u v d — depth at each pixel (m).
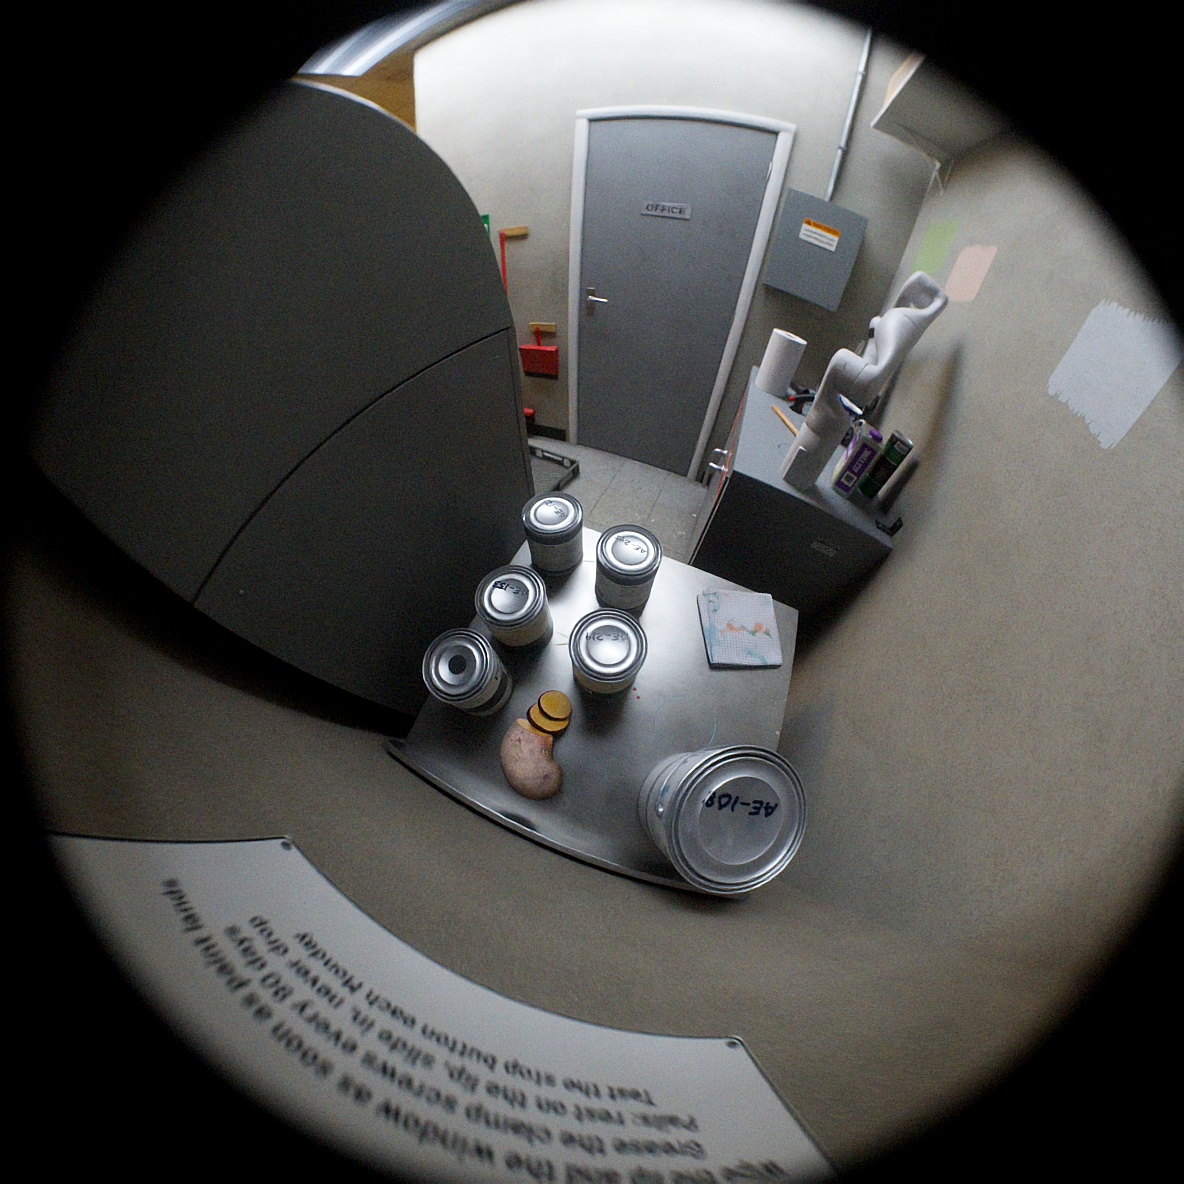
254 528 0.165
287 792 0.126
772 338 0.763
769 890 0.392
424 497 0.395
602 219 0.767
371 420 0.253
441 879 0.162
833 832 0.427
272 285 0.068
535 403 1.856
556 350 1.444
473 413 0.411
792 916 0.262
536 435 2.093
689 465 1.876
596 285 1.088
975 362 0.270
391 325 0.205
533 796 0.372
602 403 1.715
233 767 0.093
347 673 0.343
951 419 0.385
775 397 0.905
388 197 0.086
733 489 0.685
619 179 0.569
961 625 0.330
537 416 1.947
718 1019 0.073
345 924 0.063
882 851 0.291
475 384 0.381
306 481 0.208
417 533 0.411
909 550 0.525
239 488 0.137
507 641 0.466
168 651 0.093
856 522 0.609
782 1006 0.078
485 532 0.593
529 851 0.316
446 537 0.482
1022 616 0.204
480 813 0.375
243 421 0.115
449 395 0.346
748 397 0.864
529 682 0.507
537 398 1.817
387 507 0.335
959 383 0.338
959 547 0.365
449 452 0.404
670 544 1.672
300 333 0.122
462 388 0.361
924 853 0.215
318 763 0.203
